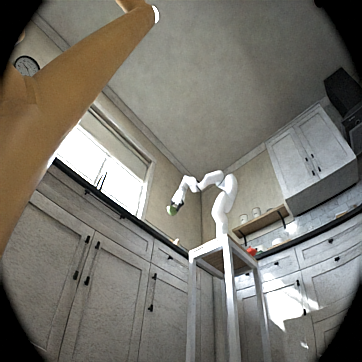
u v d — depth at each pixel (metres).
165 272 1.316
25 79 0.169
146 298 1.114
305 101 2.327
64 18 1.894
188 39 2.025
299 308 1.102
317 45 1.877
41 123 0.169
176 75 2.291
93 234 1.008
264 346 0.957
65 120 0.205
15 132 0.142
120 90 2.457
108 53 0.310
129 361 0.877
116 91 2.468
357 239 0.987
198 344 1.283
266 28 1.869
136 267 1.149
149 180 2.452
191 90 2.397
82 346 0.749
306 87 2.210
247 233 2.325
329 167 1.583
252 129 2.680
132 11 0.498
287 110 2.440
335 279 1.009
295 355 0.978
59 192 0.945
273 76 2.185
